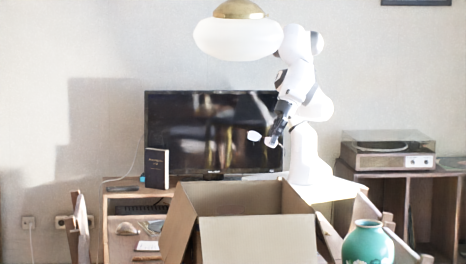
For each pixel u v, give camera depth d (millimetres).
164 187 5334
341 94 5781
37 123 5594
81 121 5622
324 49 5724
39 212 5680
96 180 5689
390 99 5822
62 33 5527
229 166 5469
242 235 2970
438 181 5792
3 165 5610
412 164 5456
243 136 5451
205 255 2931
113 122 5645
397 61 5789
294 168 4570
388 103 5825
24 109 5572
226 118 5422
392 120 5845
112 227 3927
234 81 5691
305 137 4533
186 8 5588
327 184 4576
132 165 5452
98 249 5516
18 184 5638
